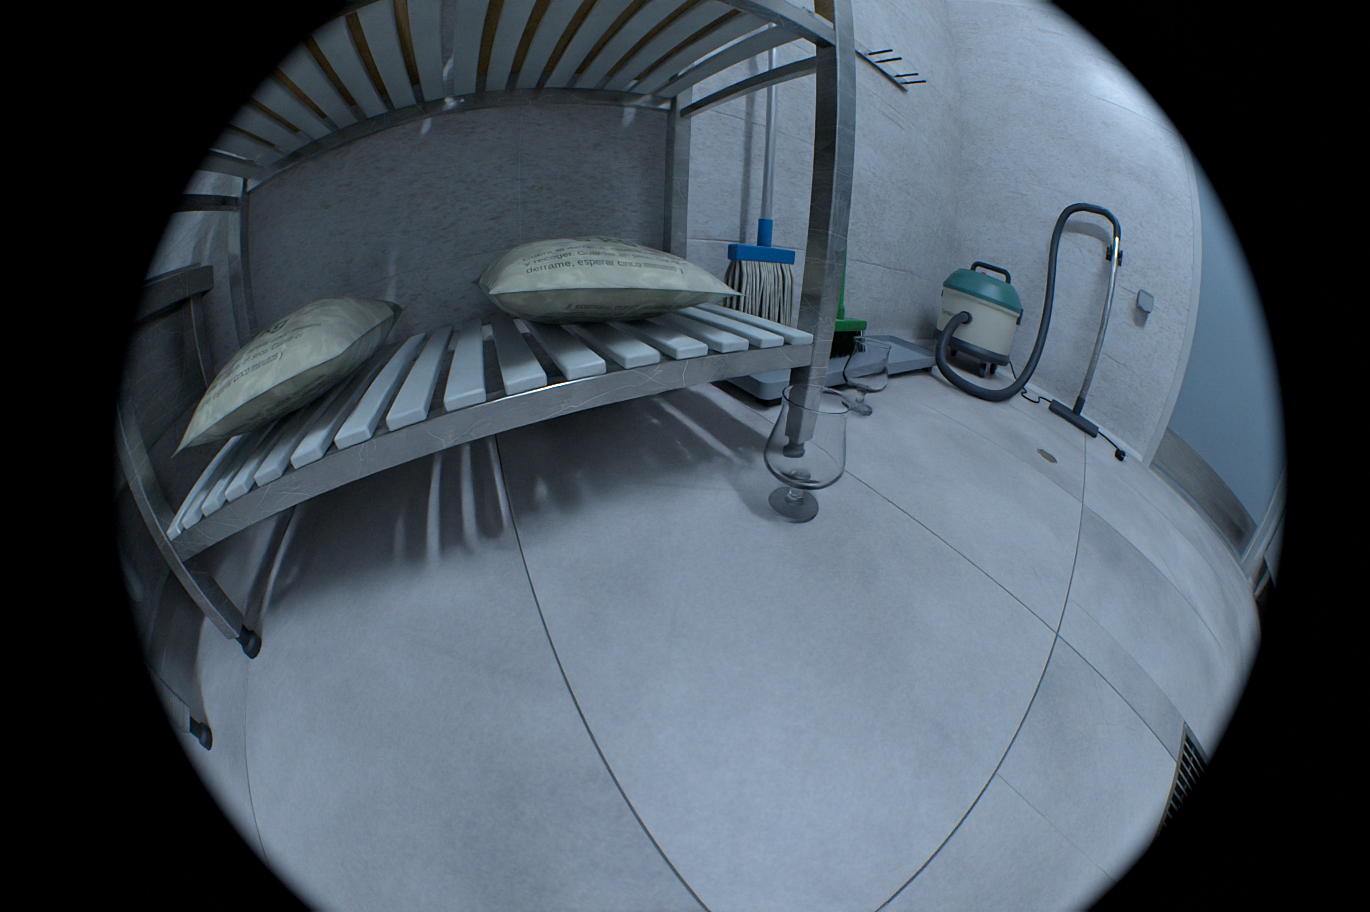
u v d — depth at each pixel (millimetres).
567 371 263
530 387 252
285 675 152
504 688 233
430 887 67
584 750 202
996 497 468
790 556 375
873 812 156
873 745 203
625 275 282
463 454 514
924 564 360
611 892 111
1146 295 441
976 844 104
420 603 284
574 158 449
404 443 210
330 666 190
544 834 140
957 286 987
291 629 198
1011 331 942
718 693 250
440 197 366
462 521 389
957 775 164
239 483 115
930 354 1047
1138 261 424
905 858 117
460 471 475
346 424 188
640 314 342
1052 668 217
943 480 503
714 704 242
